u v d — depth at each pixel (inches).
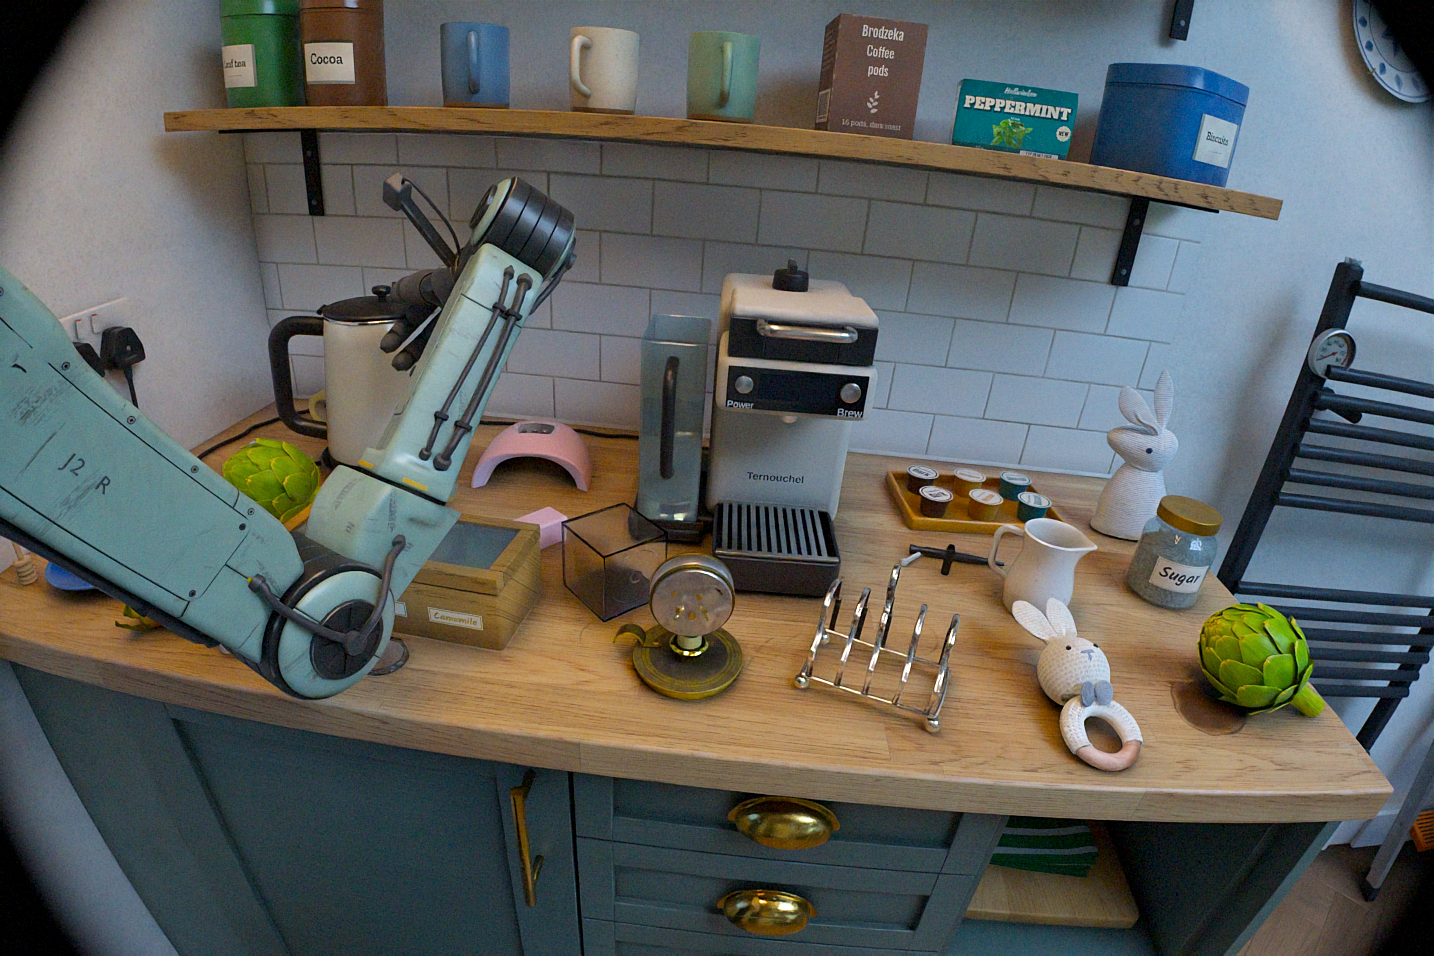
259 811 28.00
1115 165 30.39
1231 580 42.17
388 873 29.06
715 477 31.59
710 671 23.87
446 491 20.36
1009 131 30.80
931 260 38.21
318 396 39.82
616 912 28.33
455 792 26.07
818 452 30.90
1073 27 32.77
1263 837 25.33
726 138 28.76
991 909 31.78
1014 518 36.53
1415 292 36.52
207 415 37.96
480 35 29.48
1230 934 26.77
